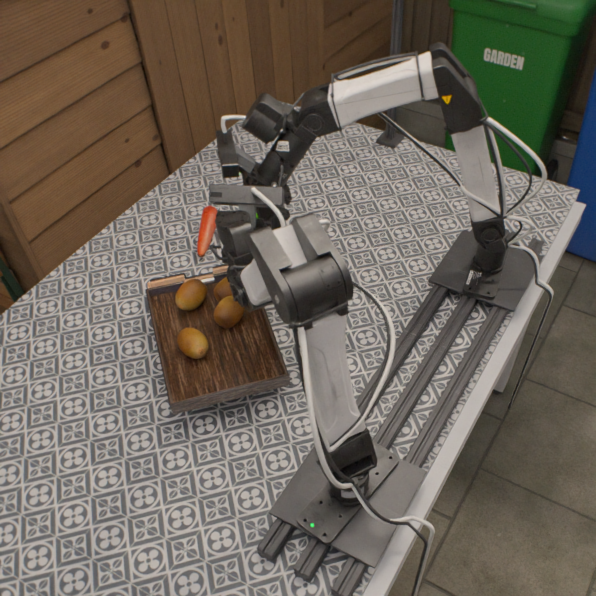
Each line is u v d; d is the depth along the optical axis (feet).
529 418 6.991
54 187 4.667
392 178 5.125
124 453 3.507
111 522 3.252
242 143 5.426
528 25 6.424
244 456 3.501
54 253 4.935
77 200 4.907
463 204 4.922
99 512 3.286
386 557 3.157
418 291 4.324
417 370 3.764
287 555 3.149
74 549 3.159
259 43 5.982
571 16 6.140
